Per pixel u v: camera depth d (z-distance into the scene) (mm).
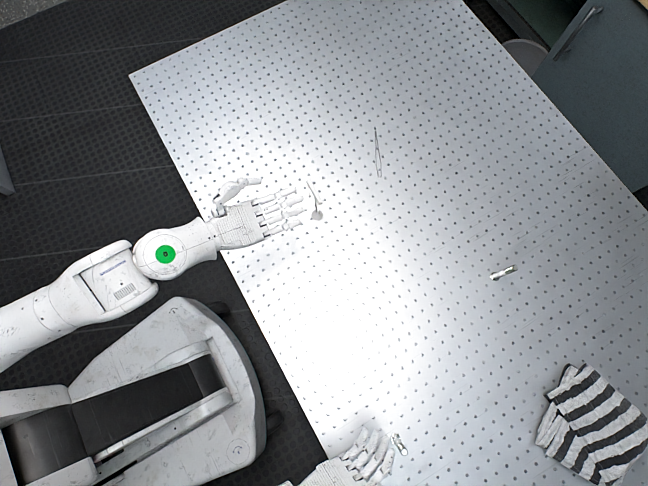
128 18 1915
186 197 1643
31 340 538
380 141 883
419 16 979
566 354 747
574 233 814
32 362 1467
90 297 520
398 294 786
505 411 721
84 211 1634
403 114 901
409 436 713
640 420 654
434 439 711
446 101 909
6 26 1918
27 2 1956
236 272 805
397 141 882
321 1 999
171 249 546
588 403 663
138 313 1512
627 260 795
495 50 946
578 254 801
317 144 884
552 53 1081
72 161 1701
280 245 819
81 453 675
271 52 957
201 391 994
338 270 802
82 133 1739
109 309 527
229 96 925
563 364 742
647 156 985
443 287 788
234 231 631
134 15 1919
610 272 789
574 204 831
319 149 880
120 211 1631
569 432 671
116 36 1886
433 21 974
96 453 714
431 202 839
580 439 663
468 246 810
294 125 899
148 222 1615
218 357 1170
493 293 782
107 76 1822
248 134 895
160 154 1702
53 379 1449
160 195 1648
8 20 1927
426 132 889
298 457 1359
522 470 694
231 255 815
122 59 1847
